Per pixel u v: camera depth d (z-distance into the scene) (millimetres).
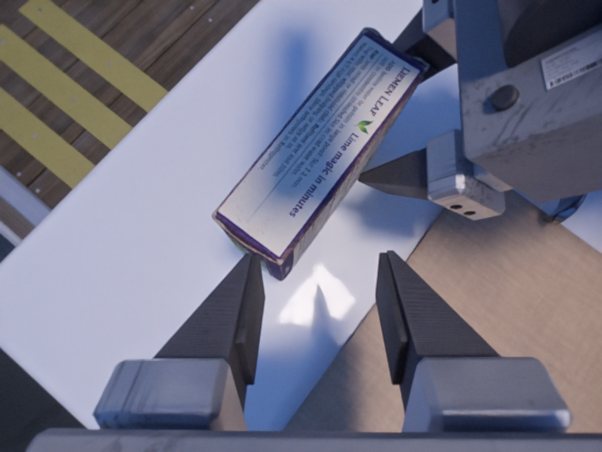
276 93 198
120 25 886
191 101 195
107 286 173
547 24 75
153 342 169
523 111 83
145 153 188
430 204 188
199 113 194
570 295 176
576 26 75
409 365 73
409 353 73
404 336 72
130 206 182
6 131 815
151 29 887
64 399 163
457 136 108
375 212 186
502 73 90
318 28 208
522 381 58
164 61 870
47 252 176
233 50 203
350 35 208
